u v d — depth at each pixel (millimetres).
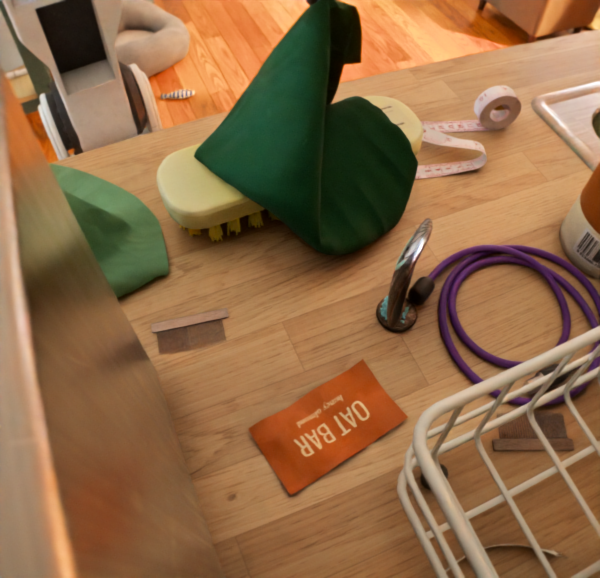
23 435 85
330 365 362
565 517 304
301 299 391
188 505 240
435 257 412
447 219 434
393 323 362
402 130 423
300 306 388
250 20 2223
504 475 319
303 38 329
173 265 408
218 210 380
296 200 354
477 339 373
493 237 424
